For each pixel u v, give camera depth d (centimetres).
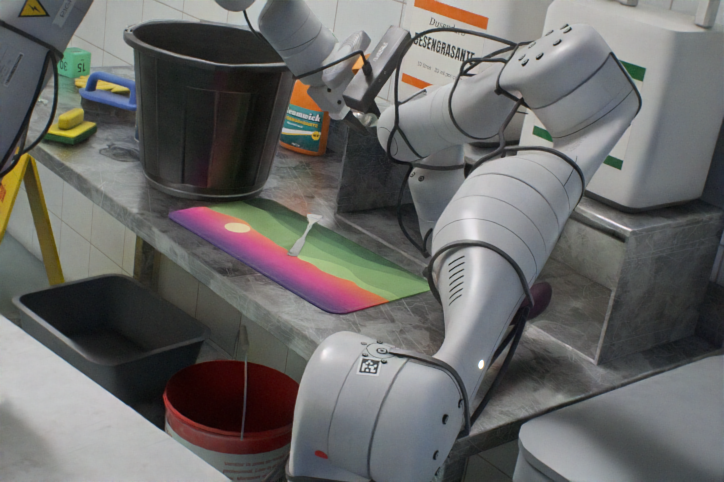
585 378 150.9
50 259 312.7
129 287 272.3
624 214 153.9
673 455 119.4
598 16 152.9
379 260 179.4
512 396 142.8
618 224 149.4
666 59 145.6
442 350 74.7
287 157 225.1
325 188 210.2
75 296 266.8
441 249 83.3
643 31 147.5
